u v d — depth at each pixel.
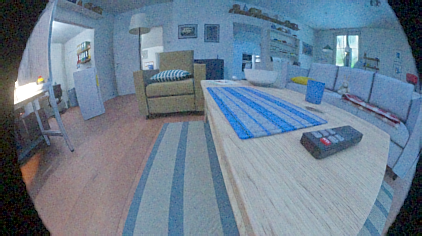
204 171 0.605
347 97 0.675
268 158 0.128
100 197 0.313
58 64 1.371
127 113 1.441
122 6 1.634
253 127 0.192
